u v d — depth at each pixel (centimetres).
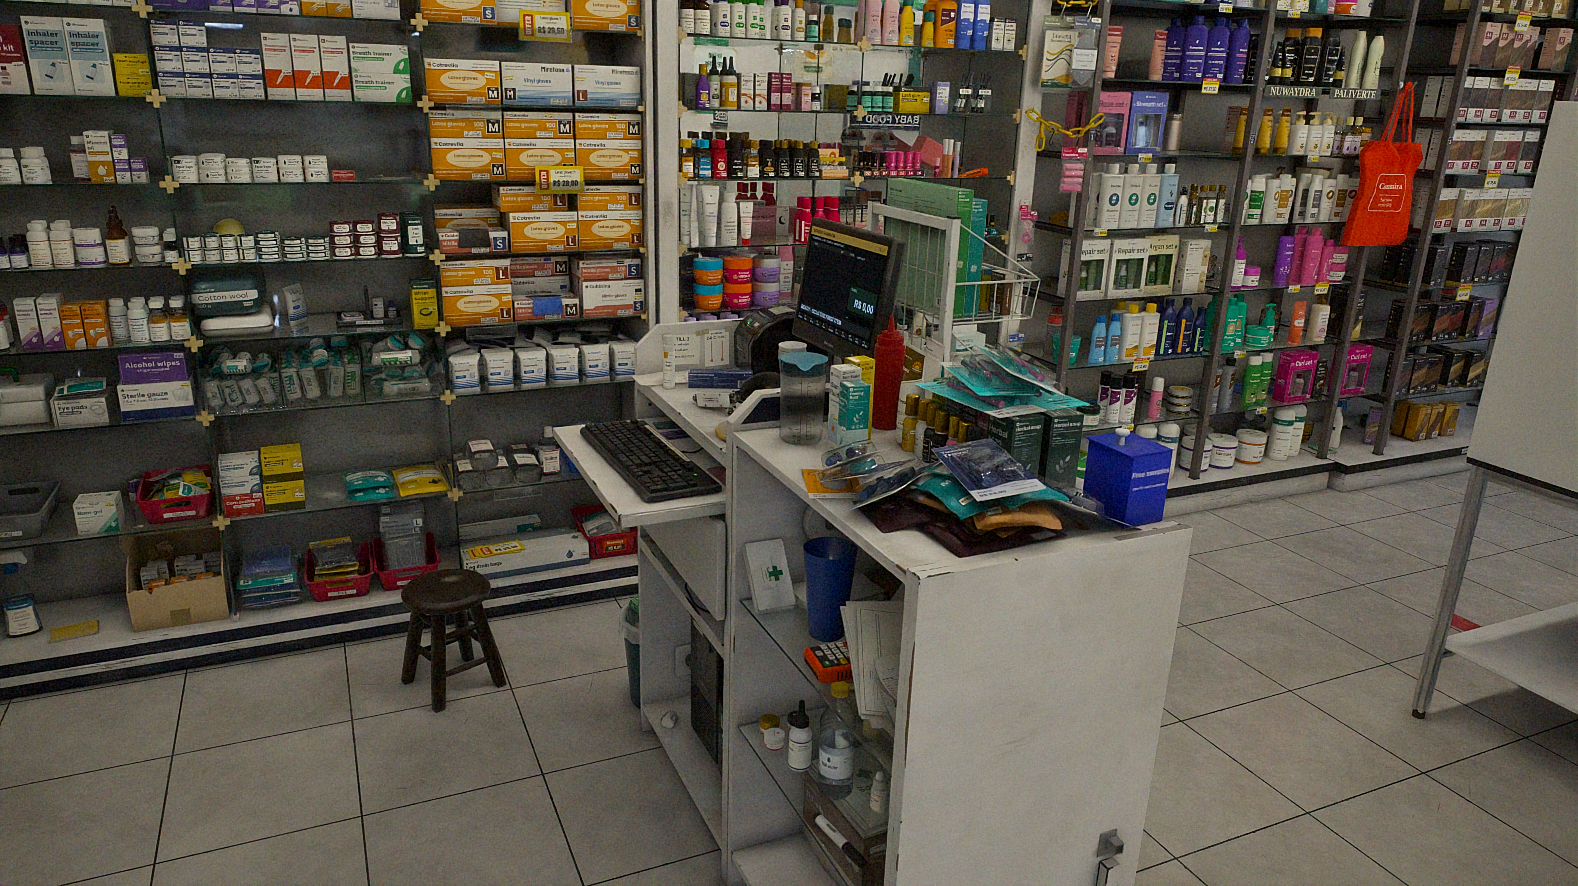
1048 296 383.8
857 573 202.4
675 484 196.7
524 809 240.7
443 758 257.9
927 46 330.7
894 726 149.0
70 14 263.9
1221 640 325.6
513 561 325.4
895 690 157.5
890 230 224.3
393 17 267.7
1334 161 459.5
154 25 248.2
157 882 215.8
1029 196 359.6
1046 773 152.3
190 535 307.7
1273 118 437.7
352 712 275.3
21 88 241.3
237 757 255.9
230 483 285.9
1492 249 455.9
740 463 188.3
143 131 277.6
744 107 312.3
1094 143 355.1
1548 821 247.2
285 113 289.7
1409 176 418.7
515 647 309.2
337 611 304.6
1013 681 143.7
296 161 269.7
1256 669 309.6
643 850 229.0
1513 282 250.6
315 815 236.7
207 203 288.5
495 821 236.5
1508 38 419.6
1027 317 212.8
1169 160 418.6
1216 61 372.5
